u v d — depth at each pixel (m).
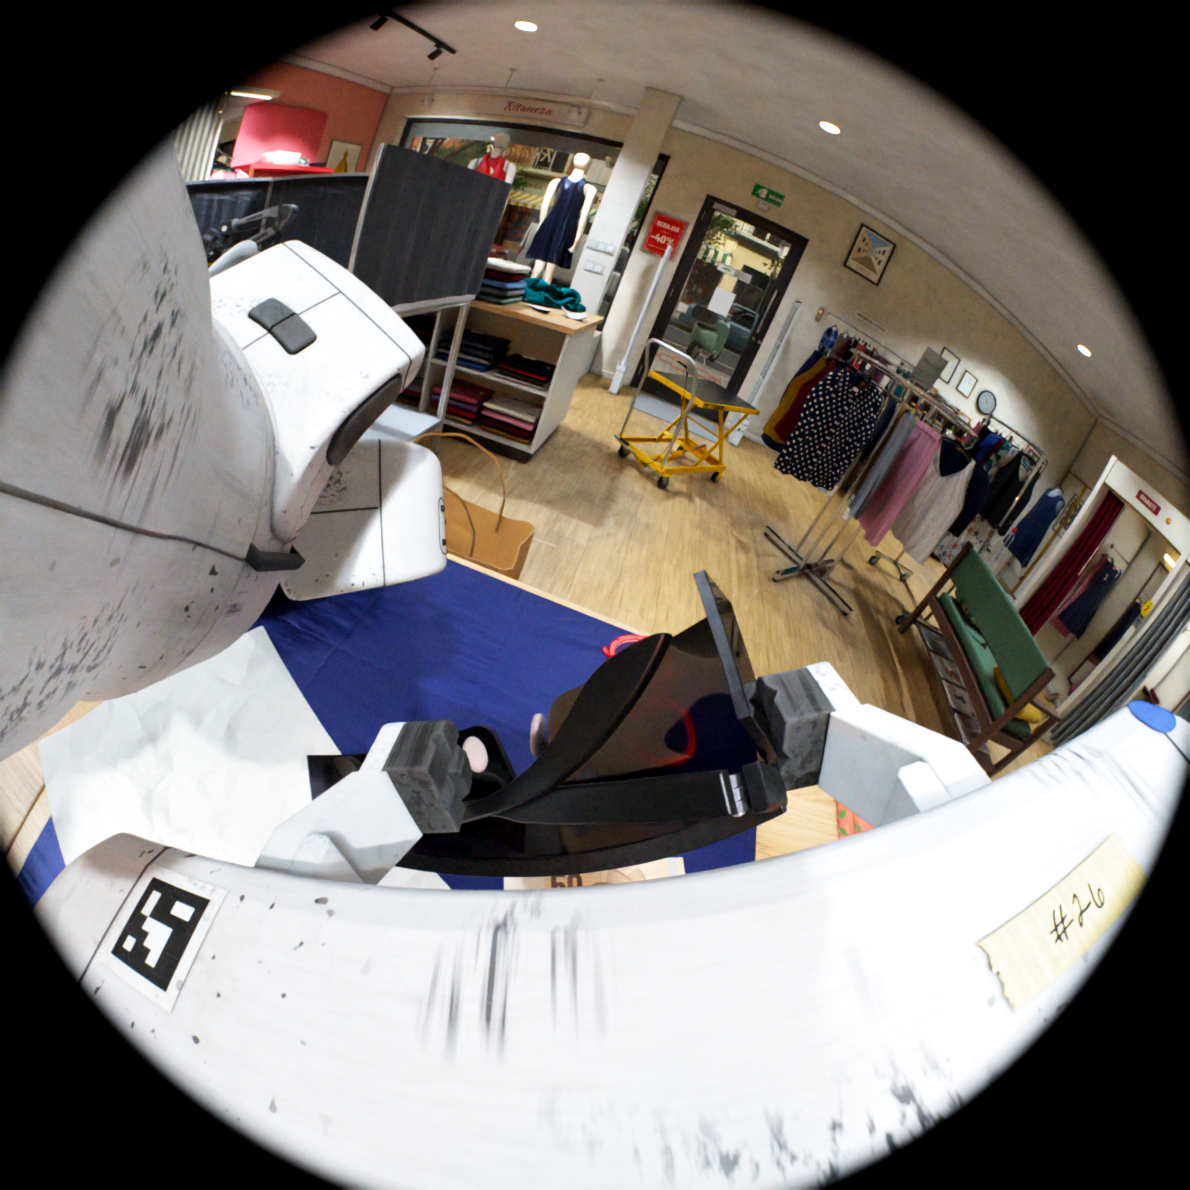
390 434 2.046
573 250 3.591
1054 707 3.094
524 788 0.083
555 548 2.171
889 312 3.397
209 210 1.297
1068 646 3.172
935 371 1.847
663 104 2.186
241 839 0.240
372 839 0.075
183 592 0.058
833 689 0.077
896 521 2.135
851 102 1.218
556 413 2.756
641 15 1.023
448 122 3.028
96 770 0.209
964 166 1.153
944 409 1.632
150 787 0.228
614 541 2.364
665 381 2.717
